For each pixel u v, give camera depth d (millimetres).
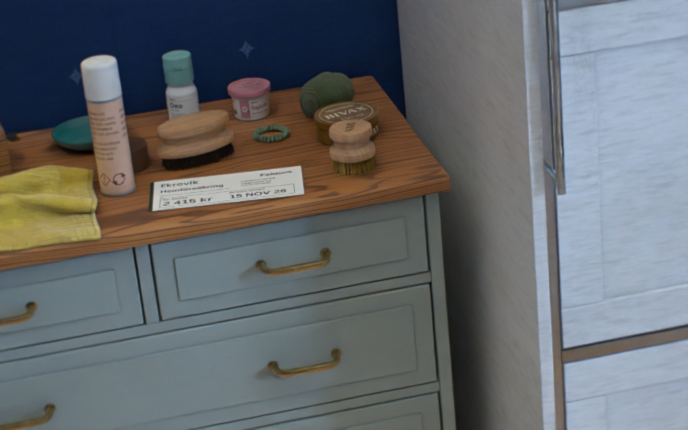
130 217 2337
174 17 2674
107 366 2374
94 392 2385
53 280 2309
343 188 2361
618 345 2368
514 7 2115
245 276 2370
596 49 2192
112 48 2671
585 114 2223
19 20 2621
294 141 2532
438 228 2415
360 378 2472
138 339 2374
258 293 2388
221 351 2405
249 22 2705
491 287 2462
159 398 2411
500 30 2192
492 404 2578
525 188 2206
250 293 2385
